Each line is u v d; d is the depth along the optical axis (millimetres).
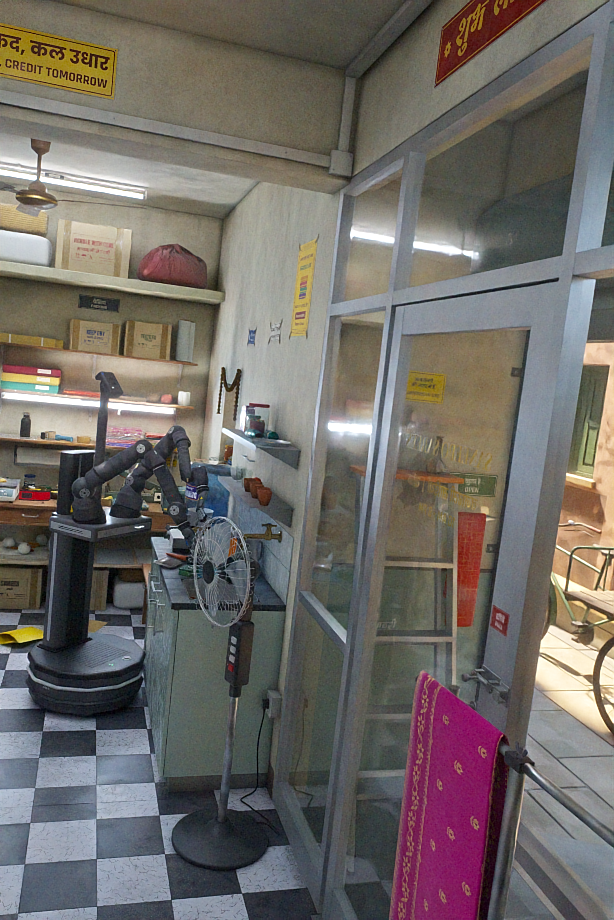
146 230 5712
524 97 1937
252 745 3330
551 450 1525
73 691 3779
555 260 1543
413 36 2371
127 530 3906
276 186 4121
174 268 5424
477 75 1931
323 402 3049
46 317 5603
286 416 3534
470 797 1210
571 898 1361
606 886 2995
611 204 2334
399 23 2355
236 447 4654
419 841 1375
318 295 3174
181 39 2647
